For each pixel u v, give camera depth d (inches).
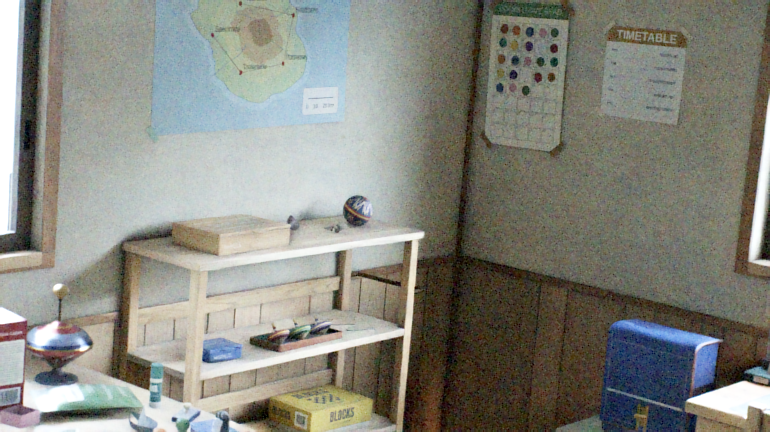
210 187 168.06
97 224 156.96
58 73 149.54
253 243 160.56
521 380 199.42
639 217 186.39
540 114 194.04
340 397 179.92
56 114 150.21
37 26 148.83
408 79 190.50
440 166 198.49
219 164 168.48
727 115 177.92
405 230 178.88
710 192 180.08
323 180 181.84
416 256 179.60
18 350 136.23
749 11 175.20
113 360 161.70
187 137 164.21
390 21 186.00
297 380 183.61
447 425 207.91
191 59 162.65
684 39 180.61
